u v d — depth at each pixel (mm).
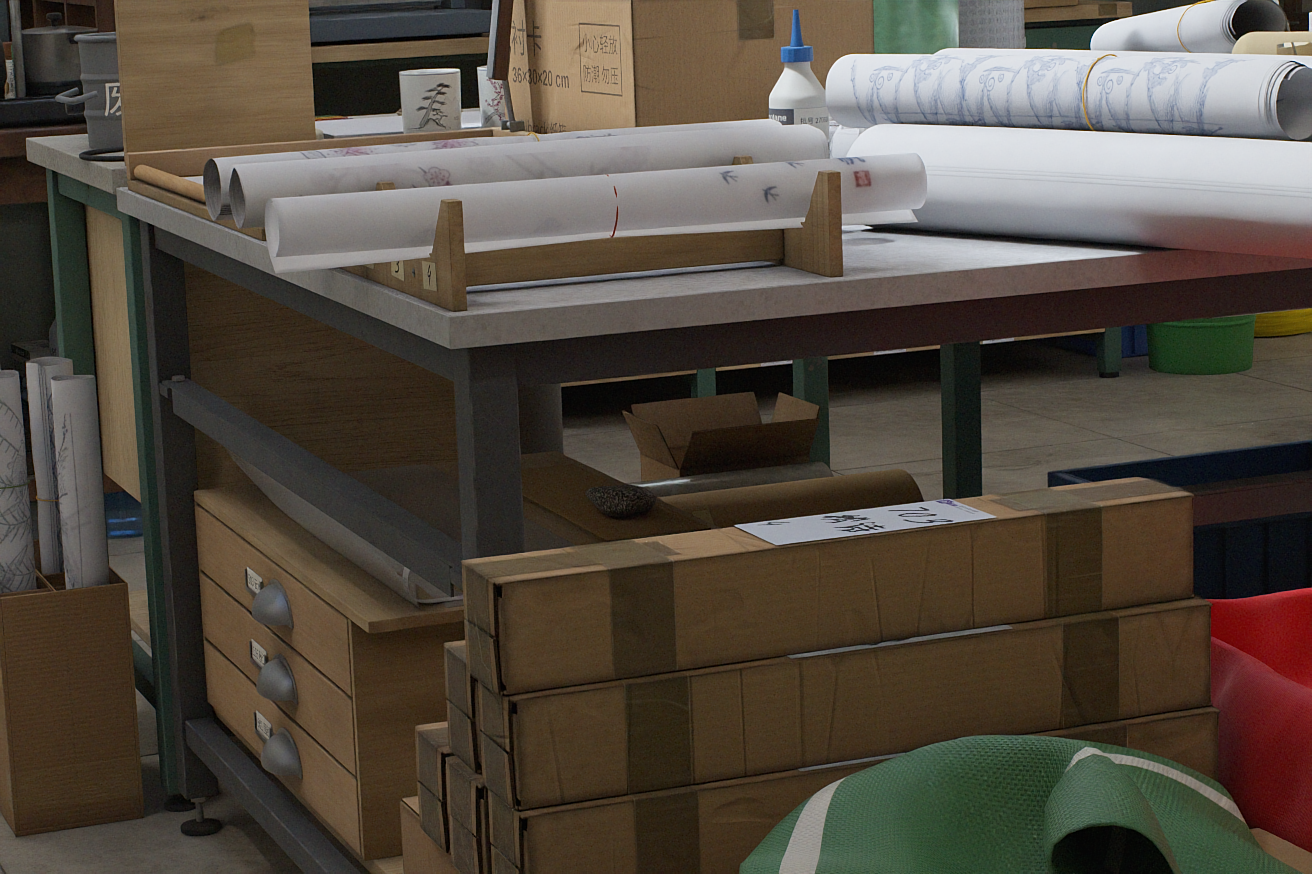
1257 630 2284
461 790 1981
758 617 1942
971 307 2439
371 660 2812
